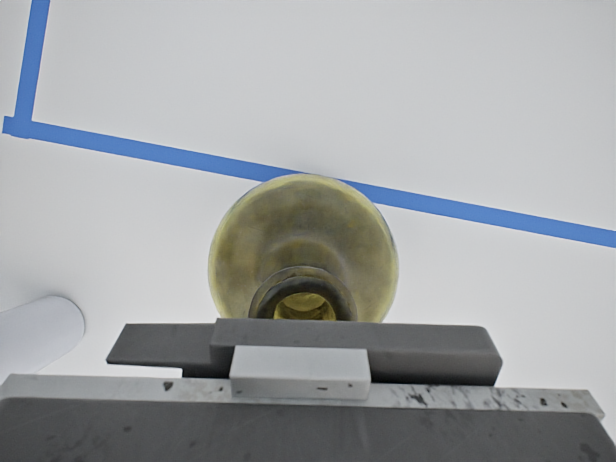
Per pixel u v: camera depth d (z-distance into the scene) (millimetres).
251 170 349
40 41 339
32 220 350
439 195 353
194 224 352
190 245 353
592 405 69
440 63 345
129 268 354
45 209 349
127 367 360
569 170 353
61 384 68
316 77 345
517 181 353
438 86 347
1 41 339
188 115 345
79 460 57
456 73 346
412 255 356
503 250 357
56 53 340
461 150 351
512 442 62
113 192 349
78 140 345
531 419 65
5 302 354
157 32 340
